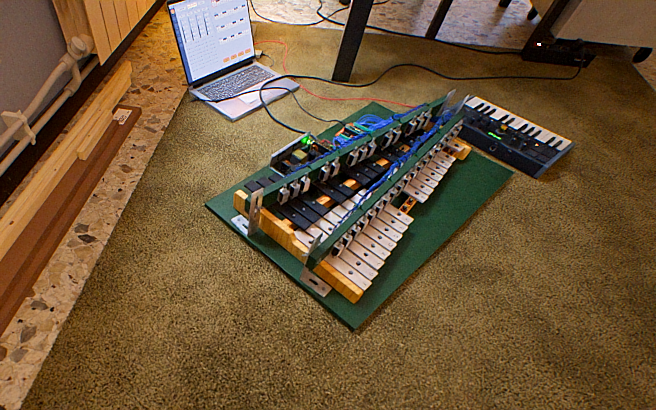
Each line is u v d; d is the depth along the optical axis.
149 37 1.313
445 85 1.127
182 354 0.613
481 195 0.821
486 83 1.139
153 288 0.684
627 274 0.723
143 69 1.181
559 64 1.210
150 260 0.723
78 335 0.630
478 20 1.442
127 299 0.673
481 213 0.812
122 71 1.111
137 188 0.843
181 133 0.964
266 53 1.229
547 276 0.716
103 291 0.682
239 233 0.750
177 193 0.836
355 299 0.640
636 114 1.053
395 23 1.414
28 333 0.643
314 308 0.668
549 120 1.027
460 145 0.869
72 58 0.856
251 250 0.742
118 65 1.193
